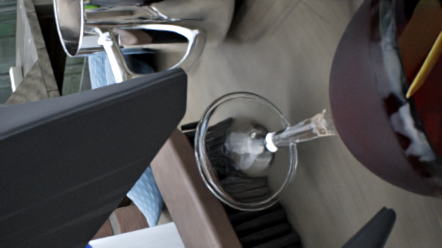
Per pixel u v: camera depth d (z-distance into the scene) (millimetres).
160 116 109
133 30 239
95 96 99
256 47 250
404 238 168
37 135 94
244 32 258
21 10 1017
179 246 295
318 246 229
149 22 237
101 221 118
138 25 237
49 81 890
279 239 242
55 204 107
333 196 212
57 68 1267
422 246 158
